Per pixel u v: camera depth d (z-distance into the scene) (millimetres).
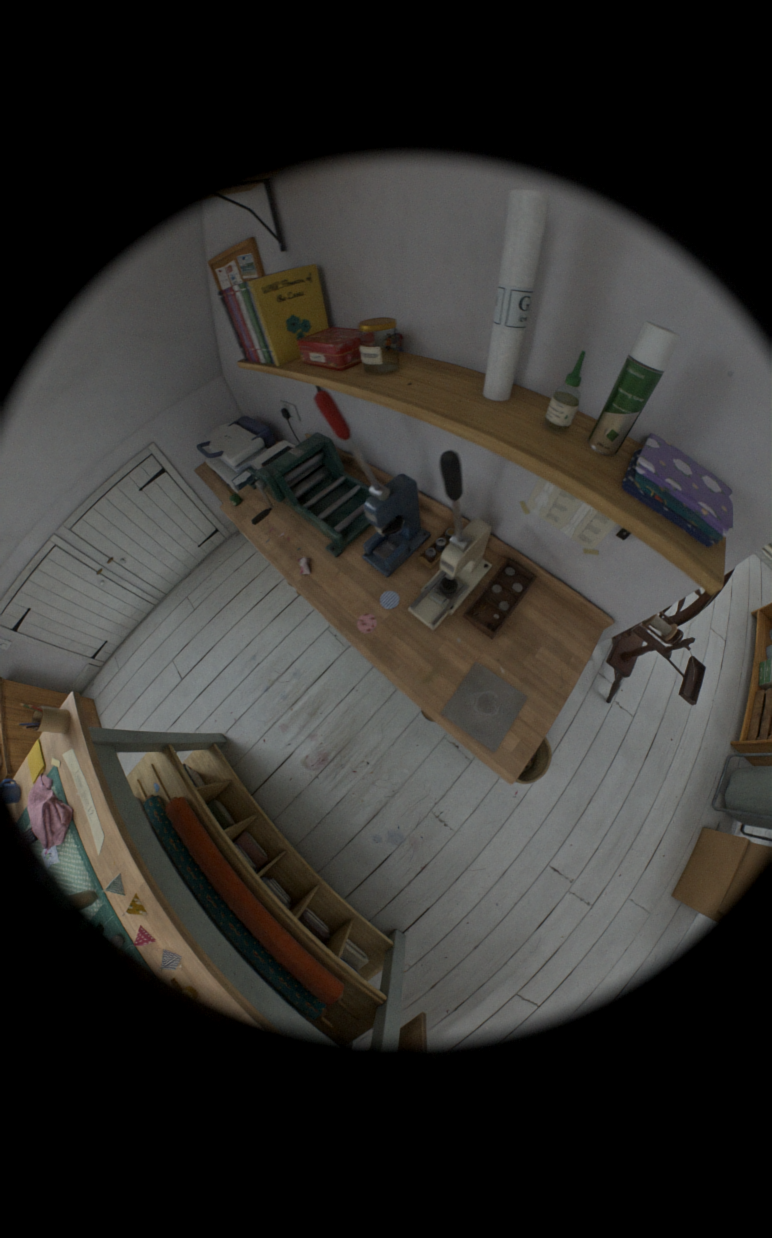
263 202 326
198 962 318
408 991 757
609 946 756
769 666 1158
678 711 1299
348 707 1475
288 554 898
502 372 359
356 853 1131
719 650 1428
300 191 284
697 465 266
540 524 673
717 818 958
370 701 1485
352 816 1218
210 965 327
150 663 1627
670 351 186
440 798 1244
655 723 1291
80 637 1369
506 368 352
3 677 912
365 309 500
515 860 1068
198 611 1796
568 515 587
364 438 925
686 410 271
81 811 465
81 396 654
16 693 874
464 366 487
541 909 928
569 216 174
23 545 837
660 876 889
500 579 807
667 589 501
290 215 345
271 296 420
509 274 232
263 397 1188
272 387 1057
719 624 1513
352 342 459
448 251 305
